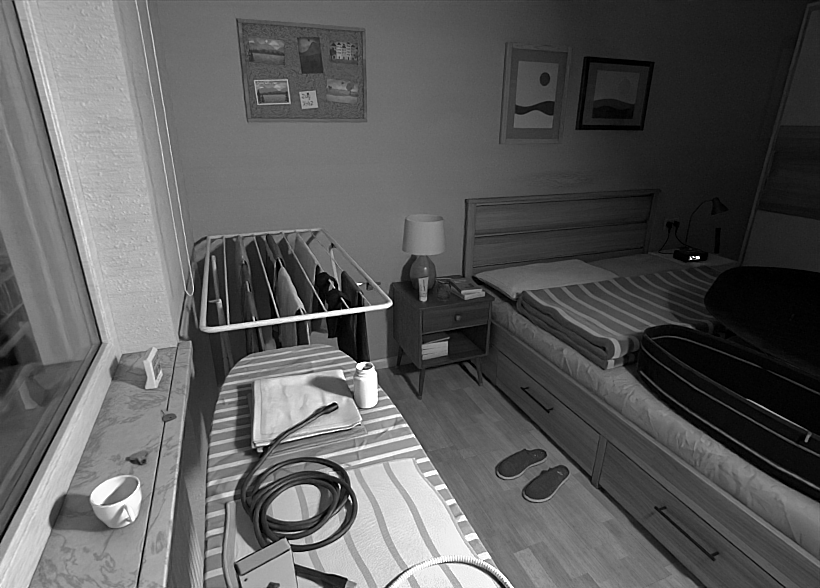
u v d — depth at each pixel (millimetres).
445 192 2578
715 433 1418
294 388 963
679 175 3188
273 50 2033
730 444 1375
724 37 2936
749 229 3615
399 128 2365
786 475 1239
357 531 651
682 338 1791
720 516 1375
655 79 2846
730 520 1347
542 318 2184
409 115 2361
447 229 2660
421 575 587
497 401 2481
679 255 3077
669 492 1545
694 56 2898
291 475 741
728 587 1378
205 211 2159
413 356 2451
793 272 1628
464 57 2365
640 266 2845
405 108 2342
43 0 913
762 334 1656
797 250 3319
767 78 3193
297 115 2159
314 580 579
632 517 1751
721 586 1400
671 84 2904
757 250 3577
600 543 1642
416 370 2780
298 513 679
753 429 1300
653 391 1688
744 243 3655
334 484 726
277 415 874
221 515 674
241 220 2232
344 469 758
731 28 2933
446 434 2217
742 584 1335
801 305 1602
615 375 1799
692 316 2123
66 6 928
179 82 1953
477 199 2604
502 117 2529
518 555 1595
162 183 1362
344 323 1467
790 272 1637
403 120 2359
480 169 2610
